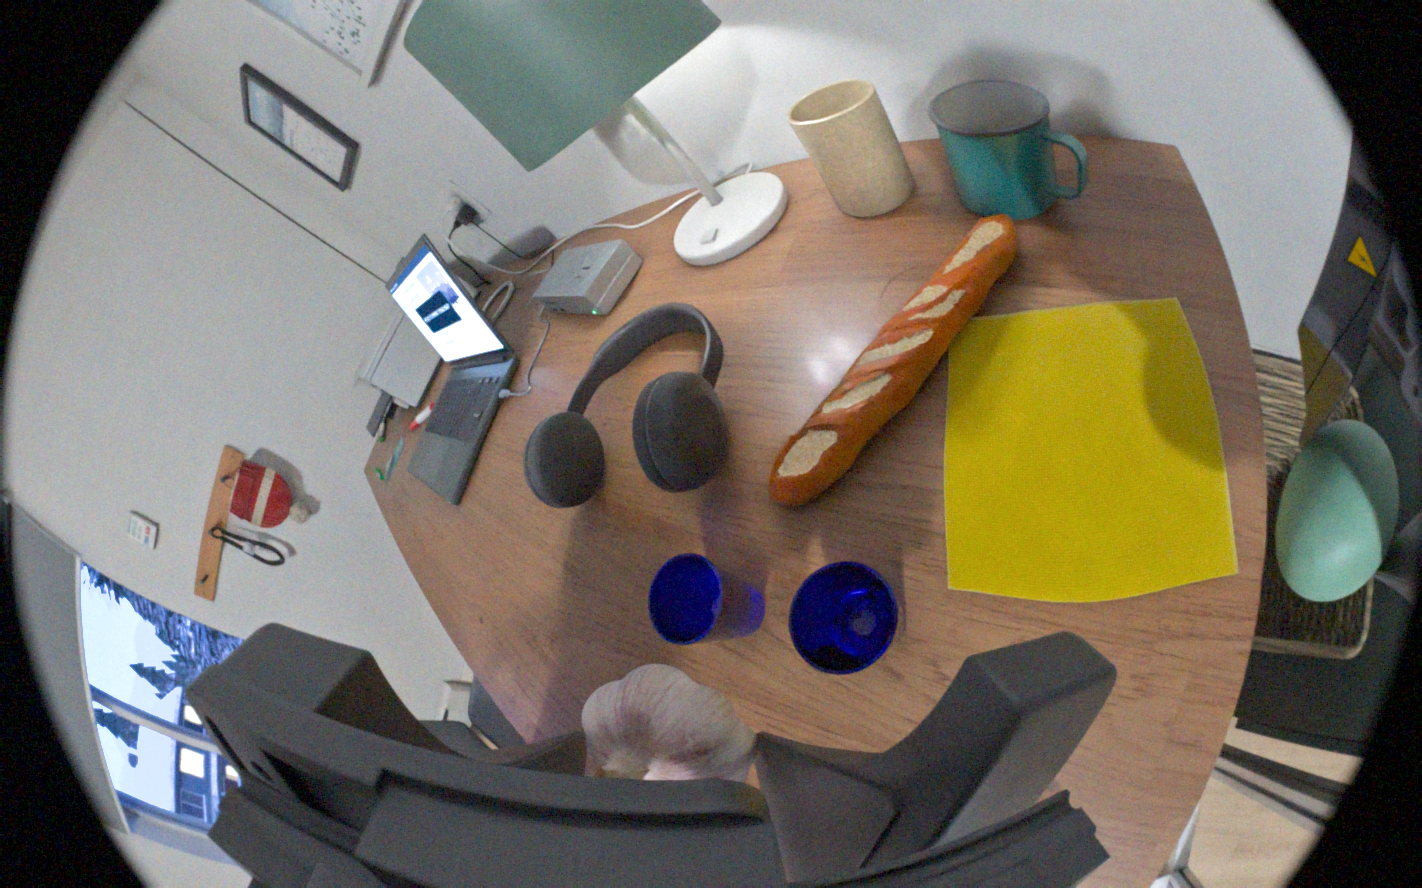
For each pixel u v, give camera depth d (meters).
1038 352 0.210
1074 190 0.198
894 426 0.250
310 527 1.005
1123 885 0.068
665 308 0.372
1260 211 0.137
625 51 0.205
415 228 0.894
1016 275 0.234
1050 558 0.171
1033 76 0.214
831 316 0.310
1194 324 0.148
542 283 0.563
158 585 0.525
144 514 0.498
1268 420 0.265
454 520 0.538
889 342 0.243
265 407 0.851
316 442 1.004
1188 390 0.144
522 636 0.365
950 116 0.238
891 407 0.237
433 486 0.598
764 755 0.113
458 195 0.703
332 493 1.062
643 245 0.527
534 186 0.638
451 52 0.180
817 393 0.291
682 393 0.273
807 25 0.267
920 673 0.188
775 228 0.390
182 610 0.596
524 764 0.069
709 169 0.506
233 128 0.446
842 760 0.072
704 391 0.291
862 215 0.328
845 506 0.249
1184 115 0.138
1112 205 0.199
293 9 0.181
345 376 1.053
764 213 0.382
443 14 0.150
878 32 0.249
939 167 0.305
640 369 0.414
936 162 0.309
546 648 0.341
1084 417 0.182
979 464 0.211
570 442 0.352
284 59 0.287
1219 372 0.132
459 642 0.426
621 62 0.210
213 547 0.710
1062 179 0.230
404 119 0.493
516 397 0.557
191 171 0.421
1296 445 0.233
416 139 0.546
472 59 0.188
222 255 0.625
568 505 0.345
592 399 0.441
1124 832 0.086
